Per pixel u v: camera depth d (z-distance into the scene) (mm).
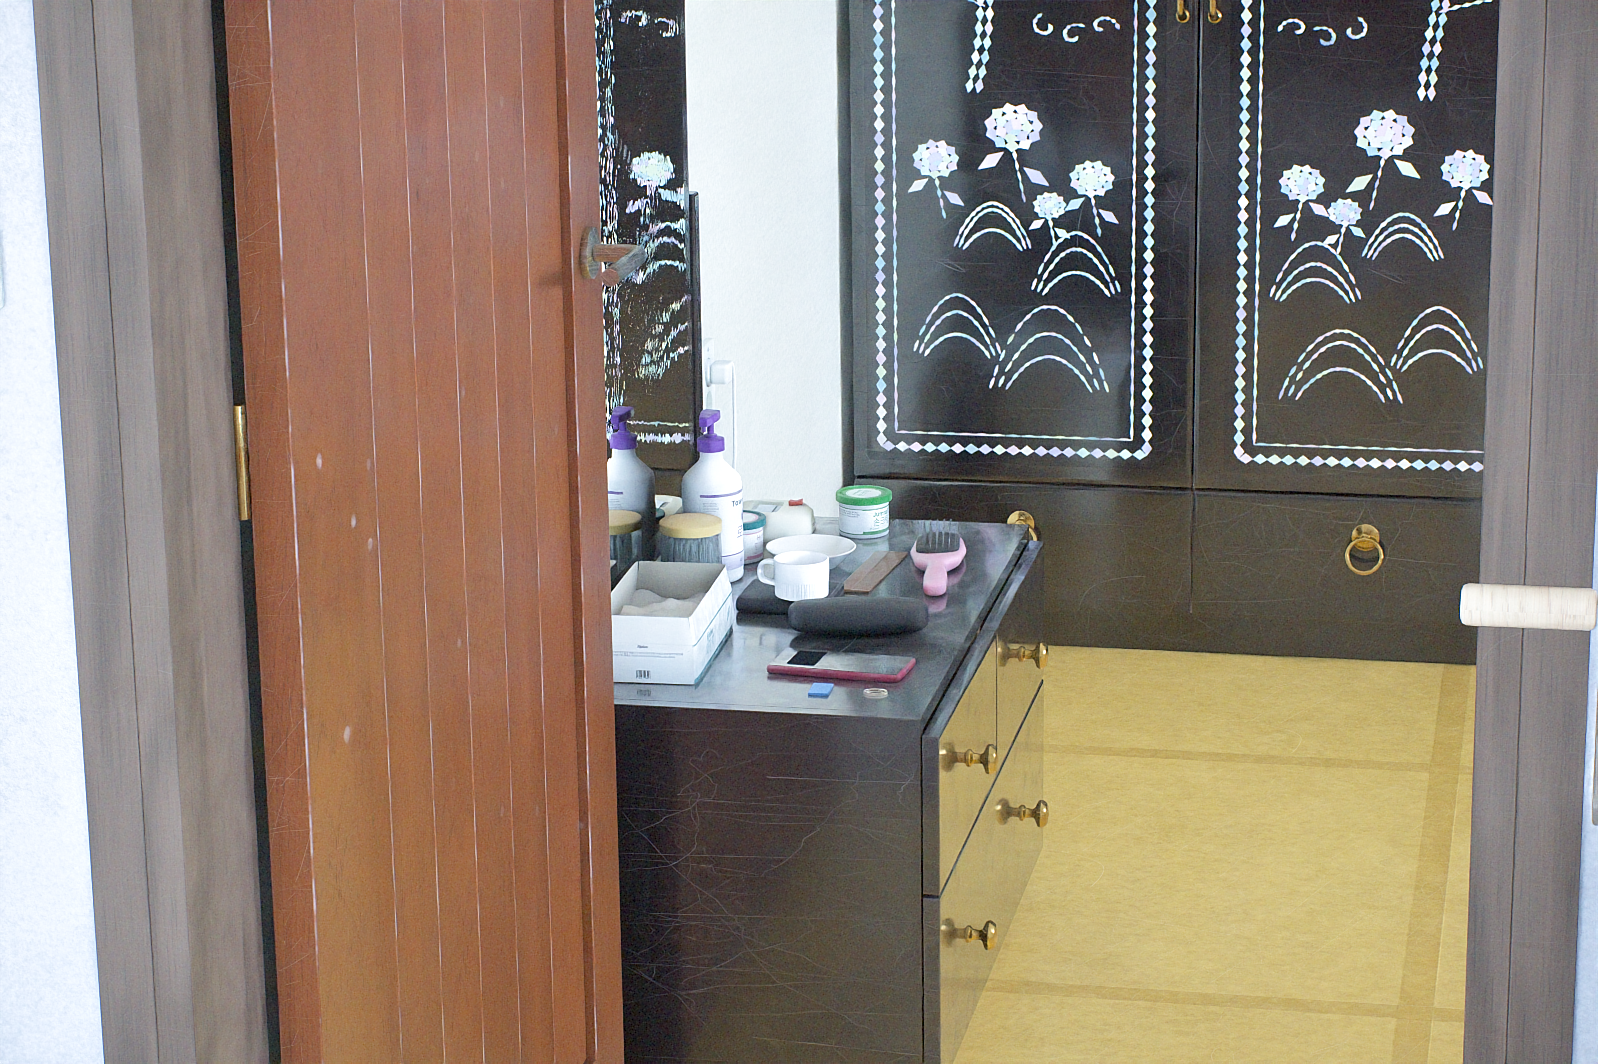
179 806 2767
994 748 4137
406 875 3215
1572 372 2474
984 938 4177
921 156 5630
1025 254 5637
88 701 2760
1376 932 4635
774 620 4298
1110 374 5658
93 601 2738
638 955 4075
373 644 3100
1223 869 4859
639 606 4256
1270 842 4955
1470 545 5614
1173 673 5685
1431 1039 4308
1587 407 2478
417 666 3223
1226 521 5681
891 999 4027
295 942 2958
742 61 4991
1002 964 4551
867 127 5636
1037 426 5703
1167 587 5727
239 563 2870
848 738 3959
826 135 5574
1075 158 5583
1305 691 5589
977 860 4241
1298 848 4931
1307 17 5459
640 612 4226
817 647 4193
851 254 5806
